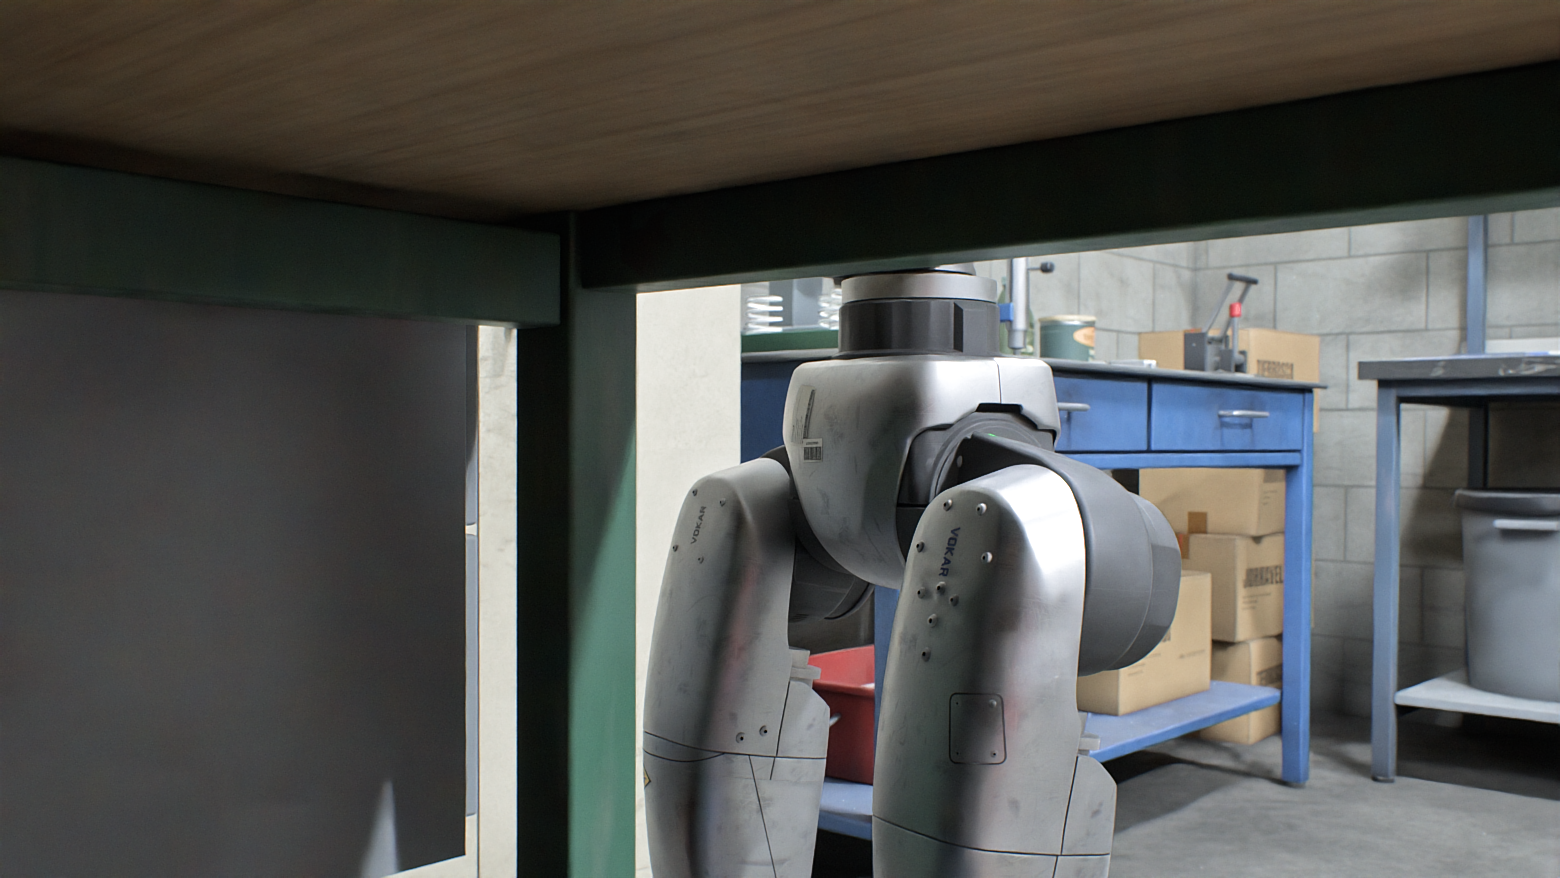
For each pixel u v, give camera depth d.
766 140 0.475
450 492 0.692
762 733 0.816
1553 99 0.370
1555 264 3.512
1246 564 3.455
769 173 0.534
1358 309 3.827
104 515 0.568
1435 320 3.698
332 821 0.647
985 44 0.359
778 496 0.829
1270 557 3.539
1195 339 2.951
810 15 0.336
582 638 0.627
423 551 0.681
